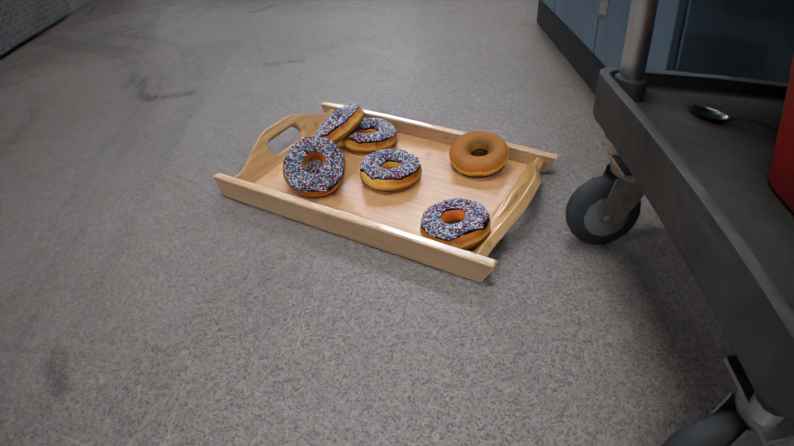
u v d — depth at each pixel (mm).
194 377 510
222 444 450
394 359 532
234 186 744
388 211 721
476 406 485
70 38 1595
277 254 664
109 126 985
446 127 936
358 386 505
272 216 728
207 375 512
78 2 2005
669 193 414
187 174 823
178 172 829
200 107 1033
